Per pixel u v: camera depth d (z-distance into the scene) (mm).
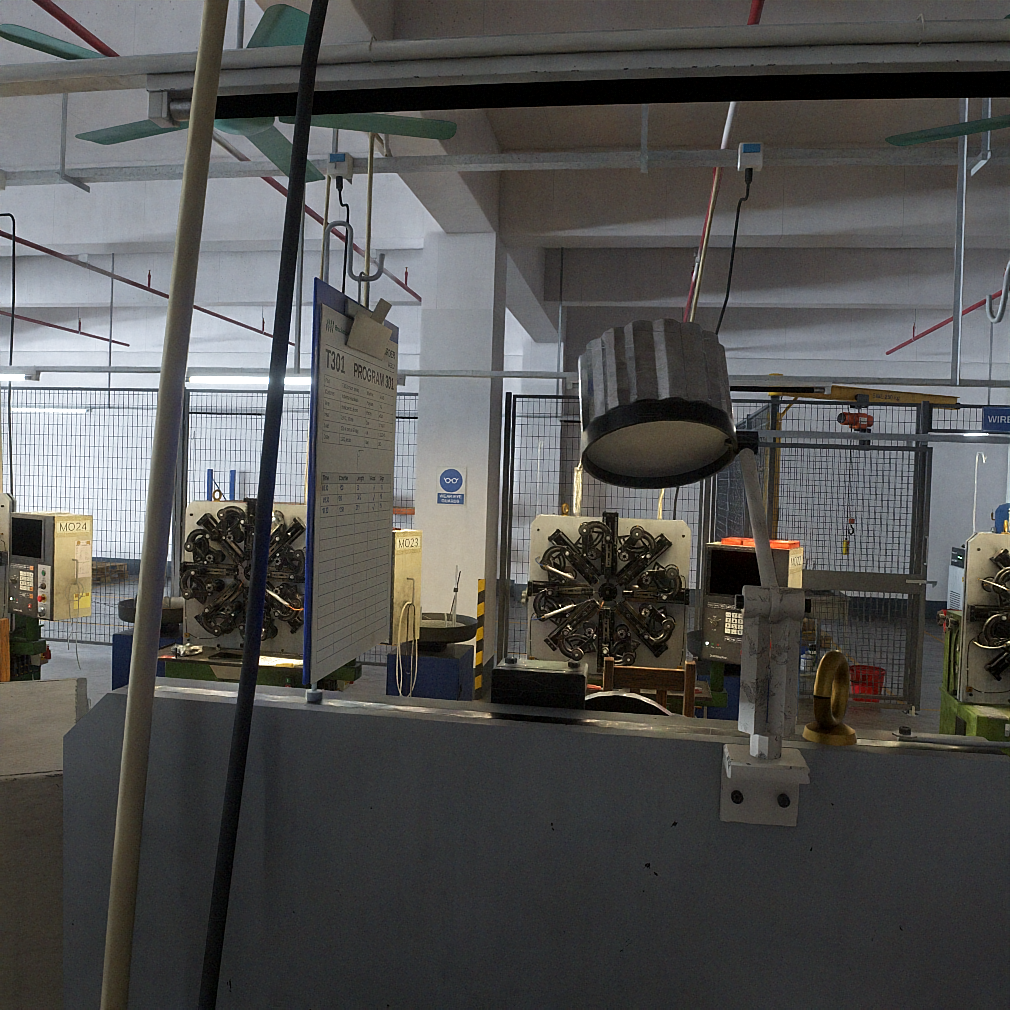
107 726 791
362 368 779
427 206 6462
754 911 703
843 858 691
